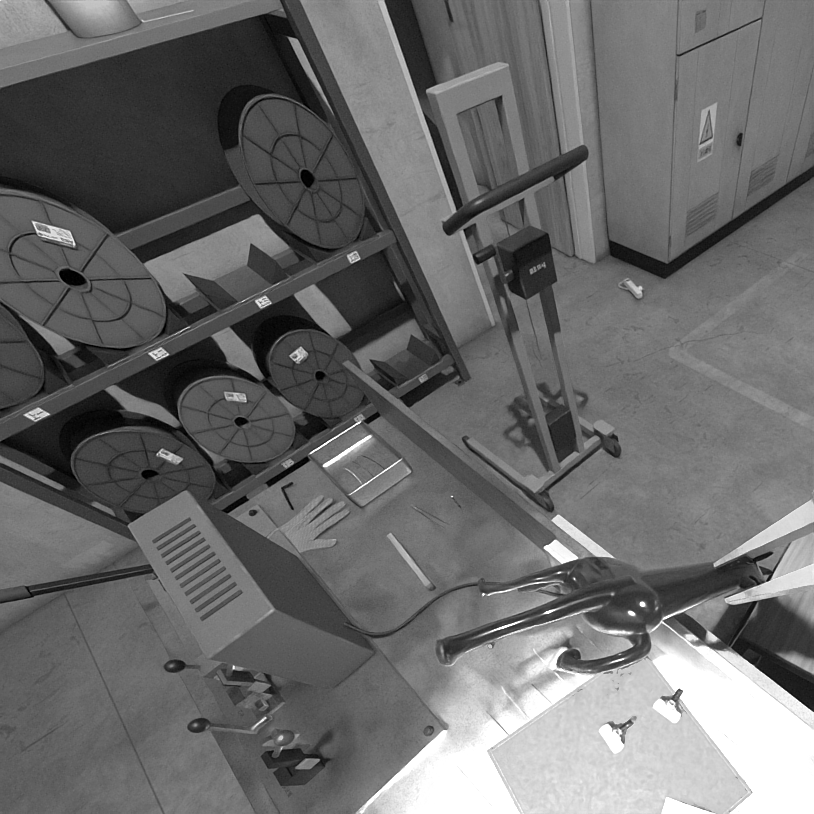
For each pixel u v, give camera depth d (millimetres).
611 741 621
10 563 1683
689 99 2001
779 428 2056
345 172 1521
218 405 1665
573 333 2501
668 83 1932
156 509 602
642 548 1789
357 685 688
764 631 844
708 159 2308
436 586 778
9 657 1731
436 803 612
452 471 867
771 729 570
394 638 735
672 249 2531
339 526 856
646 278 2721
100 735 1559
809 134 2801
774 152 2660
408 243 1753
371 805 616
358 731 654
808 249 2763
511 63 2220
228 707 684
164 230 1430
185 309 1557
